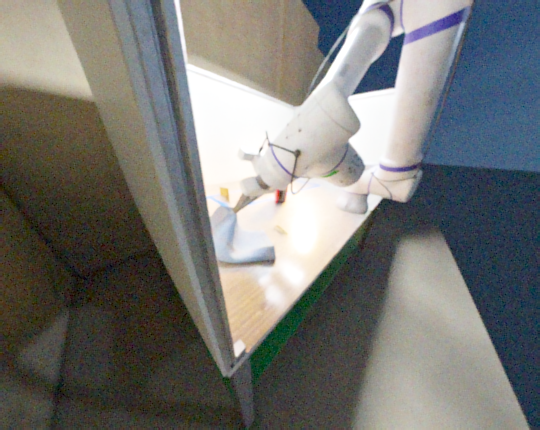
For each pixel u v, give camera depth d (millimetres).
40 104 827
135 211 1352
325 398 643
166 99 67
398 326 934
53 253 1039
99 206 1160
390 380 699
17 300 637
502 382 689
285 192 943
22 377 524
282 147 257
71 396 610
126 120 97
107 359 732
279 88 2104
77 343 785
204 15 1230
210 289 136
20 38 722
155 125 67
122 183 1220
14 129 793
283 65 2017
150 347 791
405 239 1959
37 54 769
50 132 883
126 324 890
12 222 796
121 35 51
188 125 77
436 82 419
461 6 325
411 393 658
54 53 805
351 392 661
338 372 726
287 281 383
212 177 1384
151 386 655
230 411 600
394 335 885
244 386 326
